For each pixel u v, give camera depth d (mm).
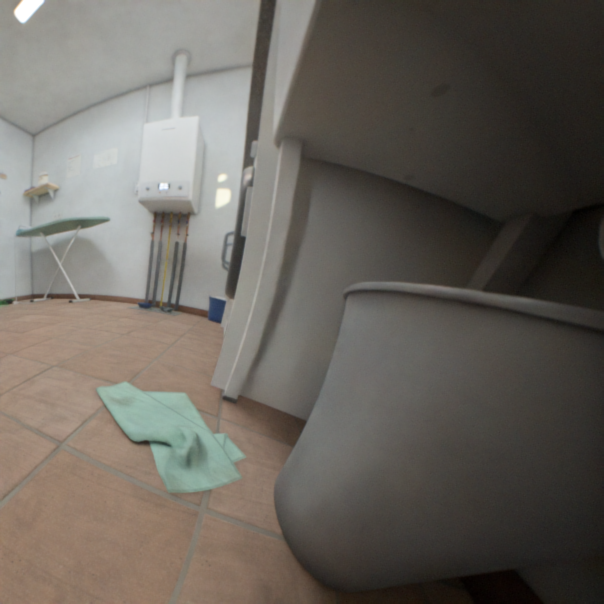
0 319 1121
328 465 121
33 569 144
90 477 237
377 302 62
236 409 385
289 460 204
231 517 197
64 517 192
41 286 2352
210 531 184
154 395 401
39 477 229
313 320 267
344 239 151
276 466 258
